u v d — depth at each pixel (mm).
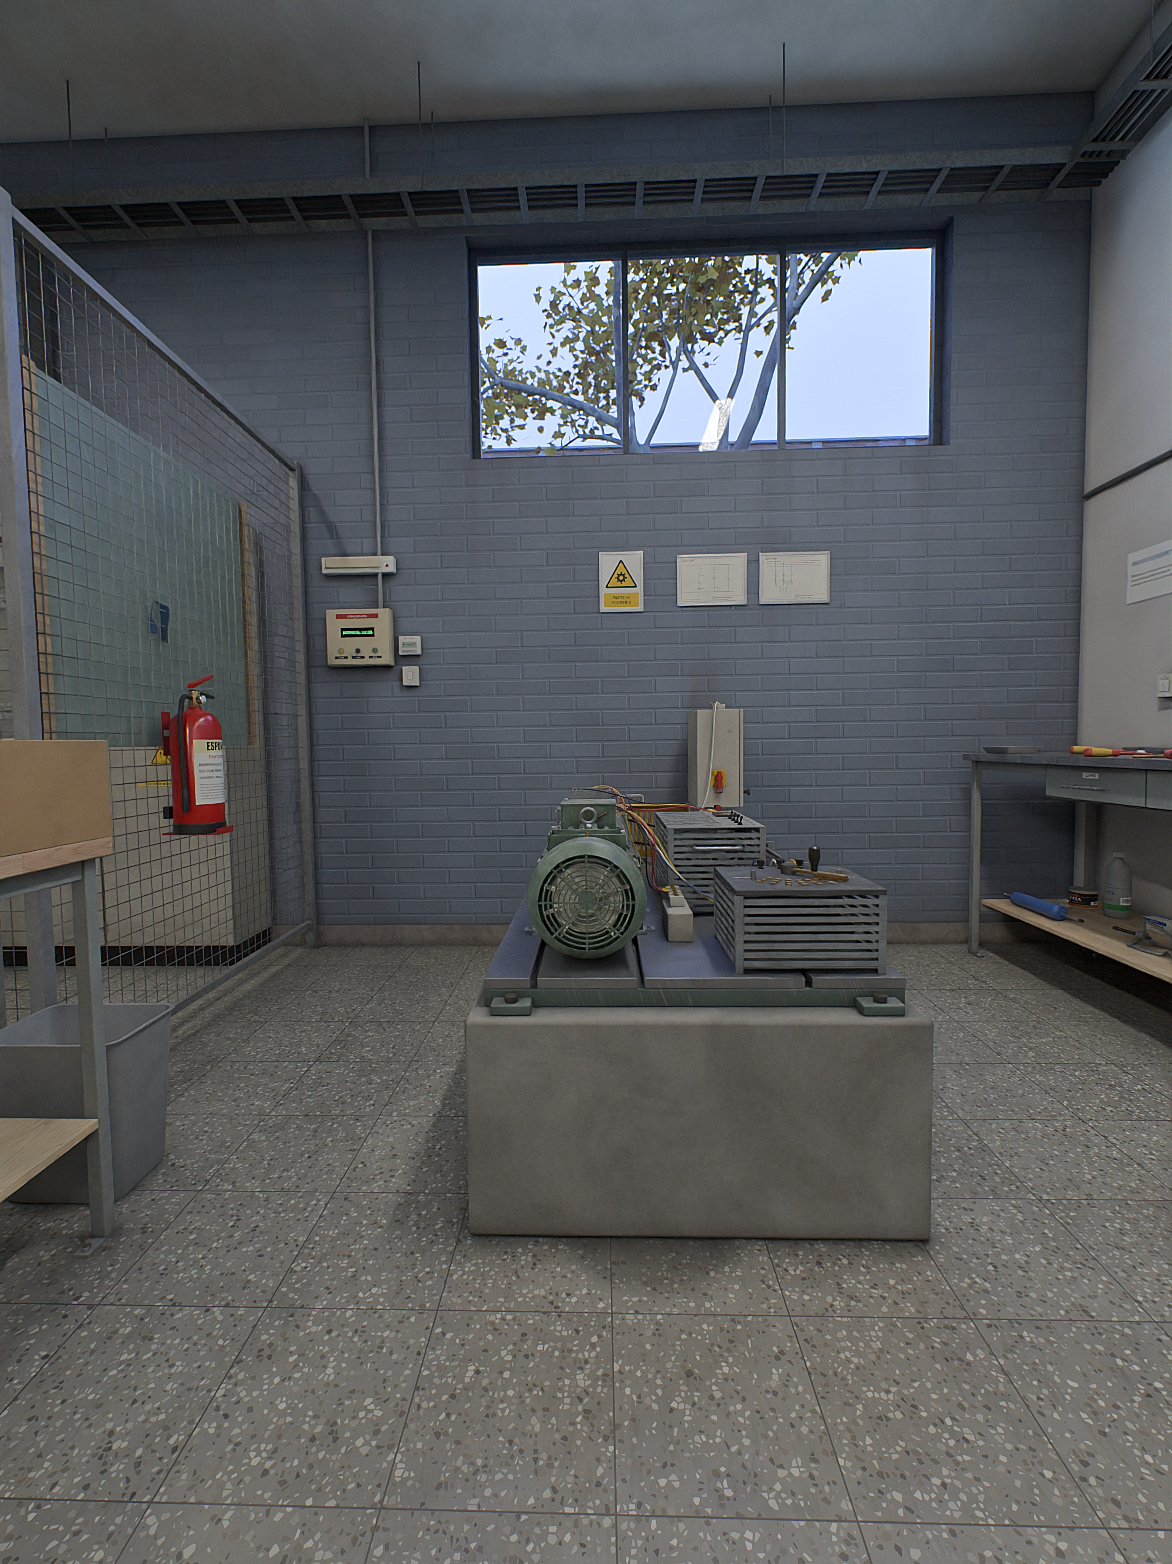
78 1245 1319
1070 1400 983
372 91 2906
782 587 3111
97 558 1917
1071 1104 1773
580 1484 881
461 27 2652
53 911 2973
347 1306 1166
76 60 2757
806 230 3074
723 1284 1202
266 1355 1075
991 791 3135
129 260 3138
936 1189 1447
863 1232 1296
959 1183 1465
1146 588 2702
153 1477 897
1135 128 2732
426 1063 2053
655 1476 889
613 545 3133
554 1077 1300
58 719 1772
